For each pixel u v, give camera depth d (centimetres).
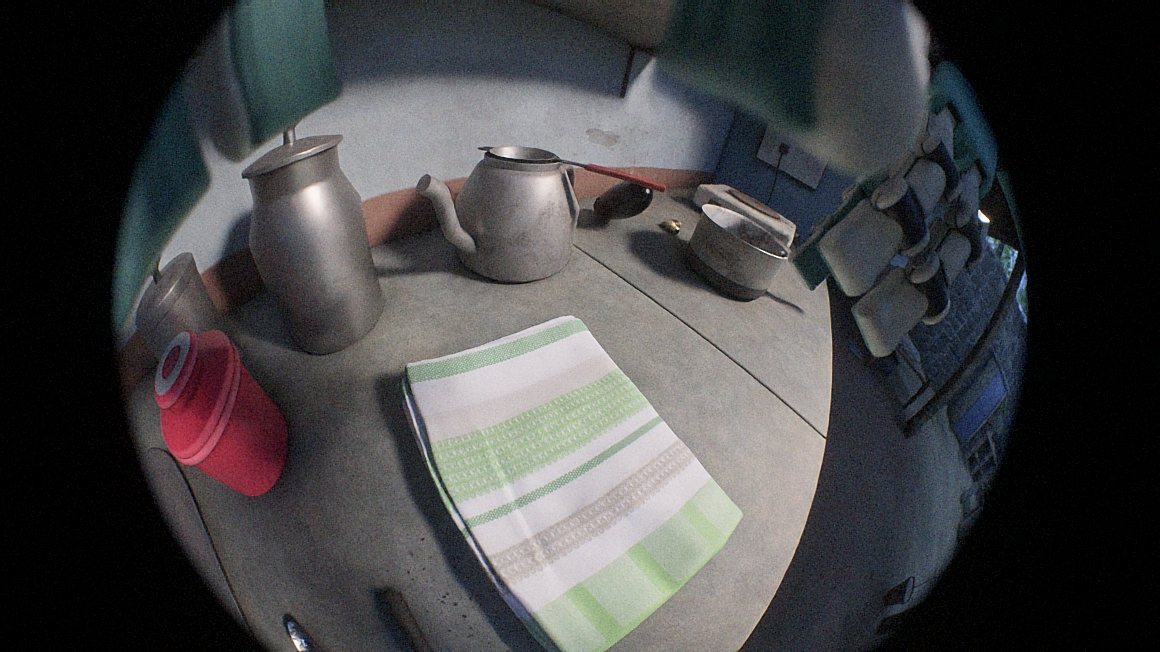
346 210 15.8
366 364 19.9
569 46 31.7
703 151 84.5
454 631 7.4
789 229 58.1
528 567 10.7
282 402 14.4
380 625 5.8
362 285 19.8
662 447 18.0
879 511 65.0
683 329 30.9
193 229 9.1
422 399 16.4
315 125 17.4
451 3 17.3
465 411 17.4
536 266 30.2
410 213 34.0
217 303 15.4
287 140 10.5
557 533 12.9
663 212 61.3
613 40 34.9
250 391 9.2
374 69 18.1
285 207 11.3
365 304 20.7
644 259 41.5
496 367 20.4
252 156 12.9
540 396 20.1
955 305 124.1
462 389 18.5
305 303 15.2
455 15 19.0
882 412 130.2
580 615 8.8
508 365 20.9
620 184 40.4
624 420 19.3
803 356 31.4
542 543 12.3
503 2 20.8
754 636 35.3
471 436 16.2
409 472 14.7
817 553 59.5
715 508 14.5
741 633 7.2
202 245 11.1
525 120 37.1
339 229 15.5
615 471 16.2
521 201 25.6
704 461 19.0
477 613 8.8
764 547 12.9
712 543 12.2
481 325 26.0
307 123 16.4
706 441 20.4
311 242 13.5
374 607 6.8
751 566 11.8
